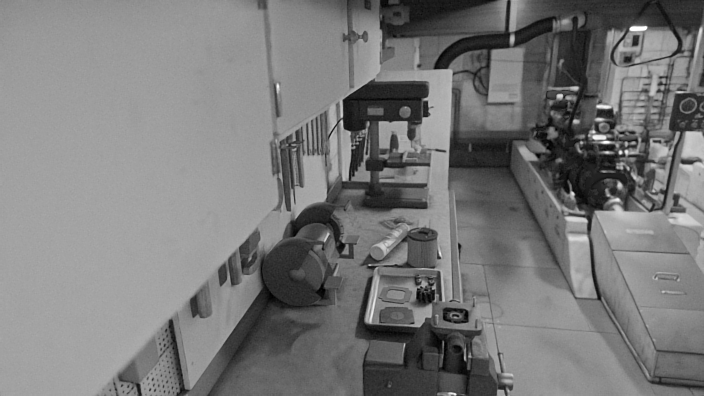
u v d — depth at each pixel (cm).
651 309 244.3
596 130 381.5
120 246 34.6
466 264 352.4
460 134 592.9
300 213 154.1
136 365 76.0
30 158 26.7
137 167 36.2
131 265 35.9
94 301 32.1
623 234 296.2
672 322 236.4
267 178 64.0
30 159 26.7
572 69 636.4
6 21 24.9
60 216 29.0
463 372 94.6
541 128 465.5
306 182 172.8
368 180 256.0
